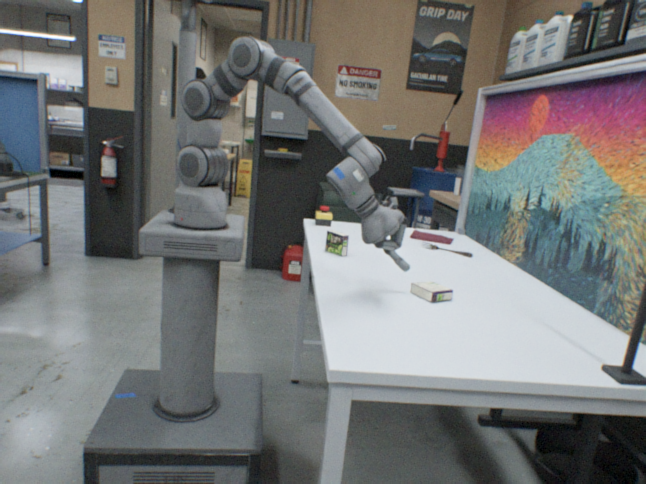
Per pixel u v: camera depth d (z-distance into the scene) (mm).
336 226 2174
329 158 4105
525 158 1769
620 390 909
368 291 1313
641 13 1940
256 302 3484
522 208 1760
